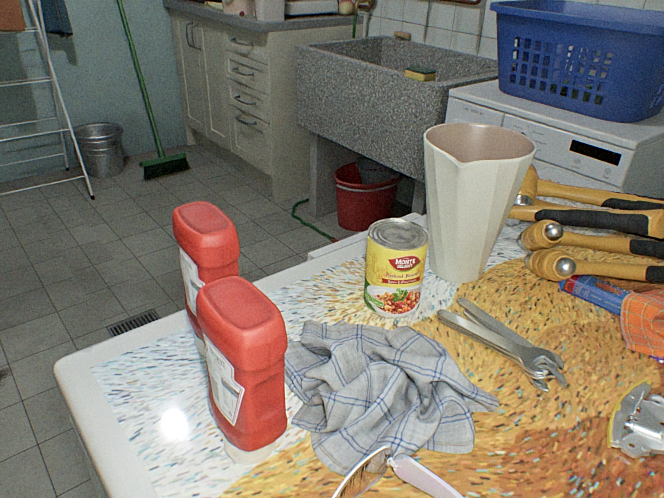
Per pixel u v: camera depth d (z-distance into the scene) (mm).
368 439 481
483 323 625
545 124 1430
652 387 554
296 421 494
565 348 603
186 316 631
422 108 1789
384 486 444
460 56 2200
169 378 542
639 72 1288
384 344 596
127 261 2258
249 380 382
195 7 2723
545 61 1738
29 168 2966
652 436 486
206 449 469
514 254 781
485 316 630
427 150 633
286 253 2359
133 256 2294
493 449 480
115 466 452
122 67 3050
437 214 663
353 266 738
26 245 2343
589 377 564
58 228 2484
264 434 417
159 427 488
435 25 2304
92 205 2701
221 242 480
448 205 640
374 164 2646
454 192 620
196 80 3078
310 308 652
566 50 1390
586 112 1423
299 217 2629
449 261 692
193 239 478
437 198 648
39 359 1732
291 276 712
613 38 1283
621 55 1286
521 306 670
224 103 2887
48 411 1548
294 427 494
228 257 491
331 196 2666
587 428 504
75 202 2724
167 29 3119
